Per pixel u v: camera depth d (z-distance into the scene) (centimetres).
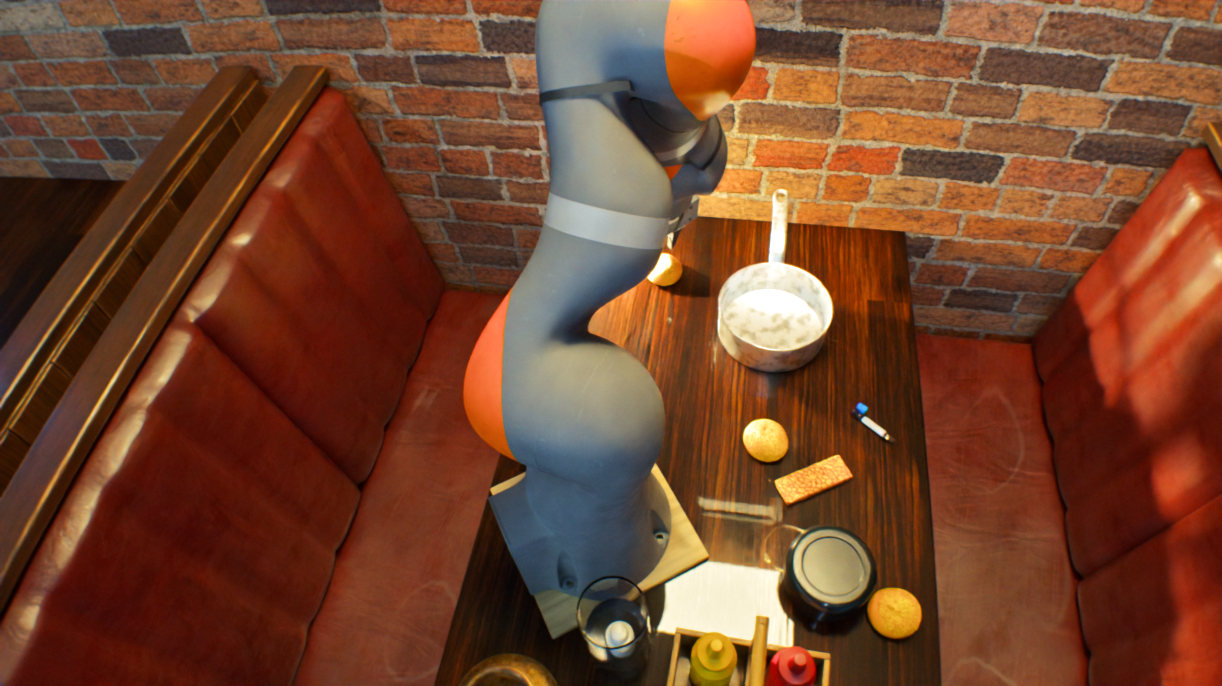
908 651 99.3
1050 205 136.5
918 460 117.1
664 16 66.5
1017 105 120.9
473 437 159.9
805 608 101.3
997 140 127.4
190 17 134.2
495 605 107.3
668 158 93.6
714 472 118.2
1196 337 107.3
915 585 104.9
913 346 130.8
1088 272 142.2
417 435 161.1
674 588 107.2
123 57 144.6
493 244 174.3
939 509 142.8
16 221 171.0
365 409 150.4
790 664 84.3
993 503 142.6
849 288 139.9
